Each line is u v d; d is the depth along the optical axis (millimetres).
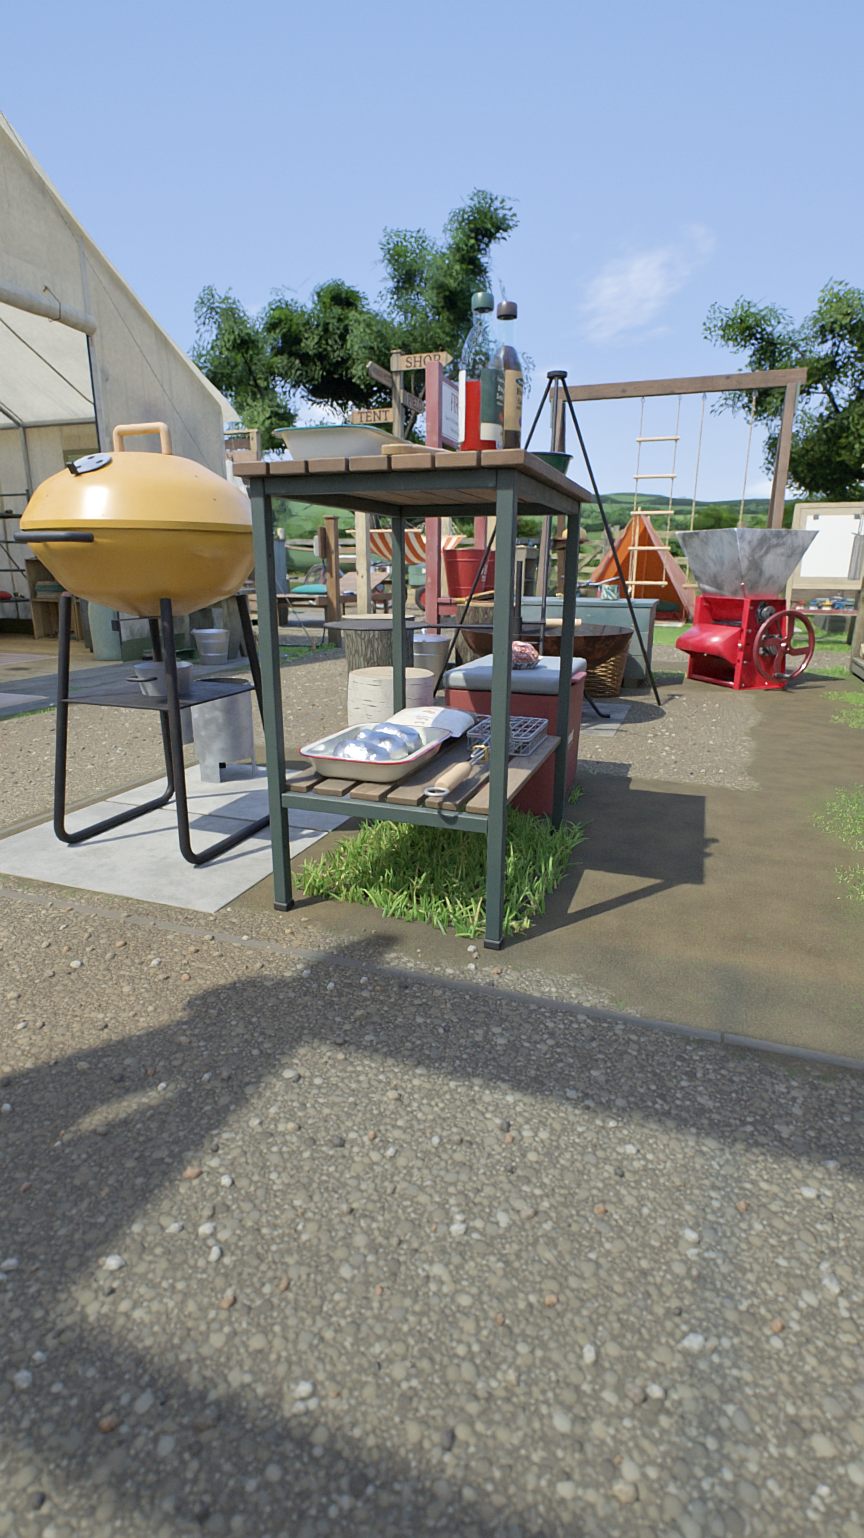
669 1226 697
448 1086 882
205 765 2086
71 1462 510
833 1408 546
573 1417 539
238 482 7006
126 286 4353
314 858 1569
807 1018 1021
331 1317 610
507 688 1079
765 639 3664
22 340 4905
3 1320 606
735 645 3760
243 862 1535
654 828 1763
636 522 8130
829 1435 529
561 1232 690
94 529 1311
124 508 1308
